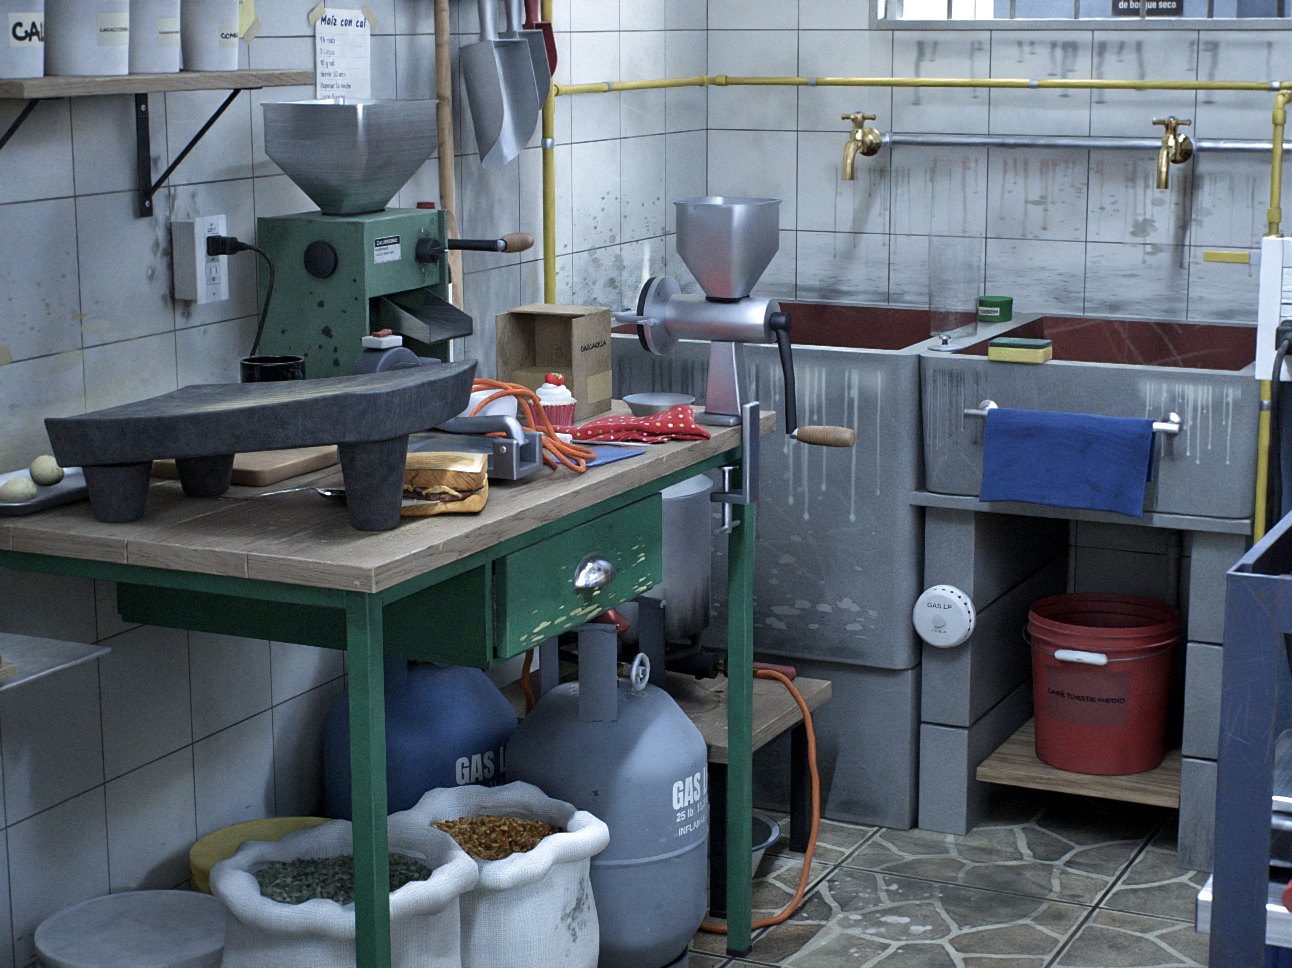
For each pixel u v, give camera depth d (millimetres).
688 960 3575
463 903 3101
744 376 3430
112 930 3062
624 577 3171
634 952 3436
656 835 3407
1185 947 3703
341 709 3592
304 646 3670
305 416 2583
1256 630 1167
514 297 4184
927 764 4211
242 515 2810
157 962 2955
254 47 3423
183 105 3285
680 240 3362
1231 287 4455
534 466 2996
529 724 3472
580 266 4403
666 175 4705
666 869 3427
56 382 3090
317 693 3714
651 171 4642
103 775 3246
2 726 3050
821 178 4772
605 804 3377
